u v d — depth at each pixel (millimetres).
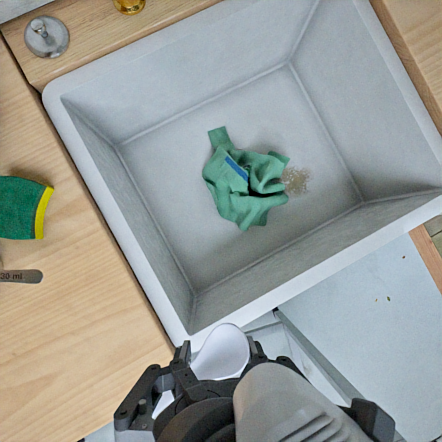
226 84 615
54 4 387
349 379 1329
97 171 394
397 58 432
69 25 388
